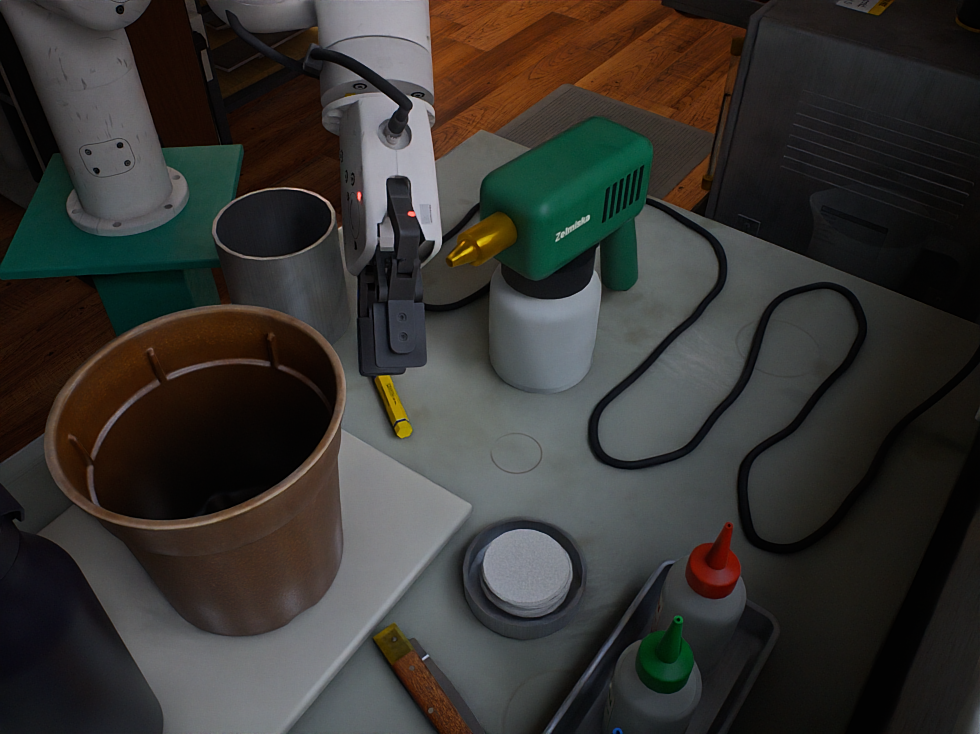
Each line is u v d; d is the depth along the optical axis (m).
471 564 0.597
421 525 0.606
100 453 0.504
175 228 0.898
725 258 0.833
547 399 0.711
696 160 2.604
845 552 0.609
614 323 0.776
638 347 0.755
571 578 0.572
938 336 0.765
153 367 0.531
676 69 3.018
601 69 3.017
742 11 1.255
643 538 0.617
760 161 1.036
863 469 0.661
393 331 0.520
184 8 1.934
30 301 2.149
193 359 0.544
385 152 0.520
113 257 0.864
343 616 0.557
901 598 0.584
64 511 0.614
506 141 0.993
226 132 2.507
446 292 0.806
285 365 0.545
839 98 0.933
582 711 0.525
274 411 0.574
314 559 0.523
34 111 1.801
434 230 0.523
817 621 0.572
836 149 0.969
